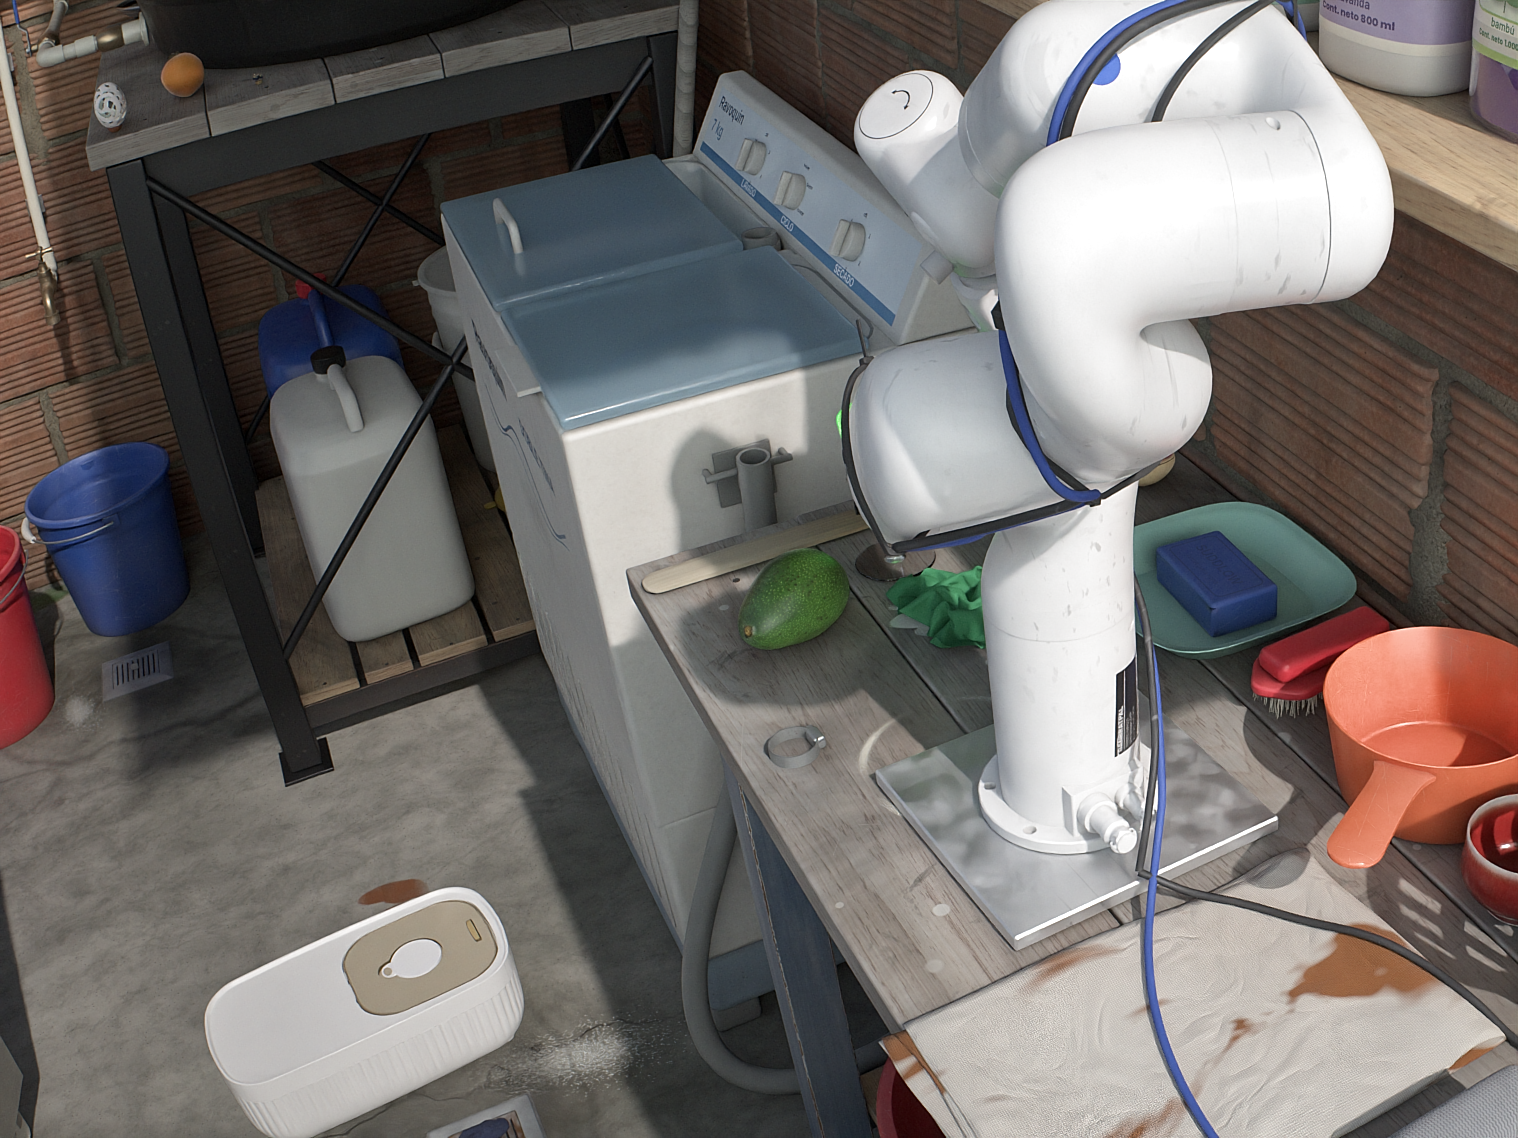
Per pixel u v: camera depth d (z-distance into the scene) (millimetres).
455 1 2075
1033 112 754
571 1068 1954
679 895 1864
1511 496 1192
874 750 1203
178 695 2502
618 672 1685
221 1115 1836
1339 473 1369
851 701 1249
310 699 2338
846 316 1758
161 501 2603
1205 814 1143
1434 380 1232
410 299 2971
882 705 1246
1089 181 674
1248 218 697
